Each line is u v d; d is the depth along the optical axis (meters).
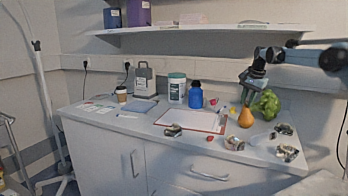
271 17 0.908
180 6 1.094
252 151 0.626
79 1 1.421
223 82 1.128
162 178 0.817
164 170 0.795
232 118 0.897
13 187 1.203
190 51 1.158
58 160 1.836
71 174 1.583
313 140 0.994
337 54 0.284
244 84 0.724
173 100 1.085
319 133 0.970
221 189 0.697
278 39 0.926
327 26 0.814
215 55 1.099
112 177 0.988
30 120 1.532
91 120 0.893
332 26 0.805
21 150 1.478
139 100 1.169
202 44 1.112
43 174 1.693
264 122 0.849
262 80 0.671
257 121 0.860
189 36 1.130
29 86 1.488
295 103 0.982
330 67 0.312
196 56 1.106
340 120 0.905
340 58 0.279
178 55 1.174
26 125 1.505
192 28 0.814
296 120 1.005
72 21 1.521
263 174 0.603
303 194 0.445
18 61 1.331
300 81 0.888
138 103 1.072
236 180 0.656
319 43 0.438
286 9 0.867
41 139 1.645
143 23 1.026
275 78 0.937
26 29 1.393
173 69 1.179
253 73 0.672
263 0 0.899
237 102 1.110
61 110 1.006
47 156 1.719
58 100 1.760
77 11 1.462
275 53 0.534
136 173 0.885
